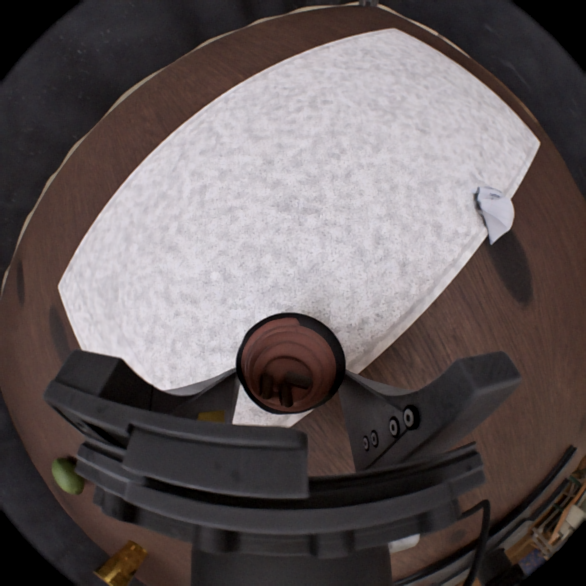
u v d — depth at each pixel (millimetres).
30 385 212
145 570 180
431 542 148
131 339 184
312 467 169
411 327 168
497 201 138
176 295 181
